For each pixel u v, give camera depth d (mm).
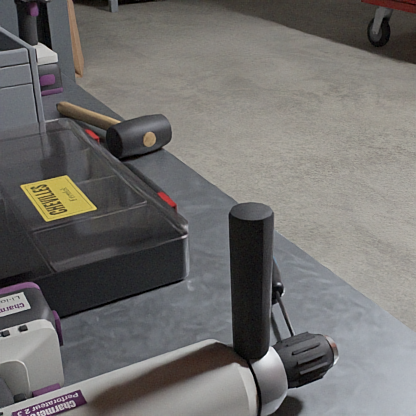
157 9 3292
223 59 2407
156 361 522
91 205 779
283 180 1468
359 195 1394
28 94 1102
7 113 1096
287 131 1740
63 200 792
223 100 1982
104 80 2196
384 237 1235
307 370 558
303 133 1724
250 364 532
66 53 1624
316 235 1247
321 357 565
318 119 1817
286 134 1720
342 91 2038
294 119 1821
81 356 654
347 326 688
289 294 742
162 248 736
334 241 1226
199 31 2828
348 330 682
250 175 1496
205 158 1589
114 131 1067
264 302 513
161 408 486
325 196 1393
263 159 1576
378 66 2283
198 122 1815
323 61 2355
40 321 580
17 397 507
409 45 2538
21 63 1077
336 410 583
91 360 649
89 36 2784
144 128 1083
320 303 726
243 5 3342
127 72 2277
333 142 1664
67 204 783
